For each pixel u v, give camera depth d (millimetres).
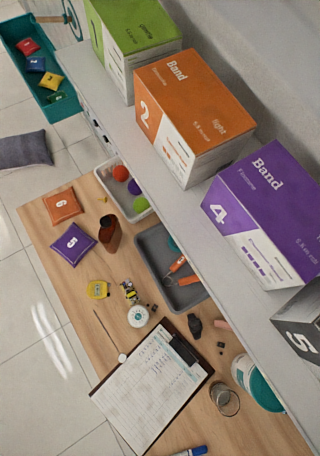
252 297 372
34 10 1405
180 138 332
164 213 405
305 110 354
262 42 103
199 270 380
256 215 298
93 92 472
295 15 87
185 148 334
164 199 412
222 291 372
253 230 310
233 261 387
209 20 422
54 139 1962
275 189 311
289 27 91
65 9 921
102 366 749
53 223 860
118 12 392
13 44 1566
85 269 834
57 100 1415
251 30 104
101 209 902
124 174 889
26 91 2090
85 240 837
